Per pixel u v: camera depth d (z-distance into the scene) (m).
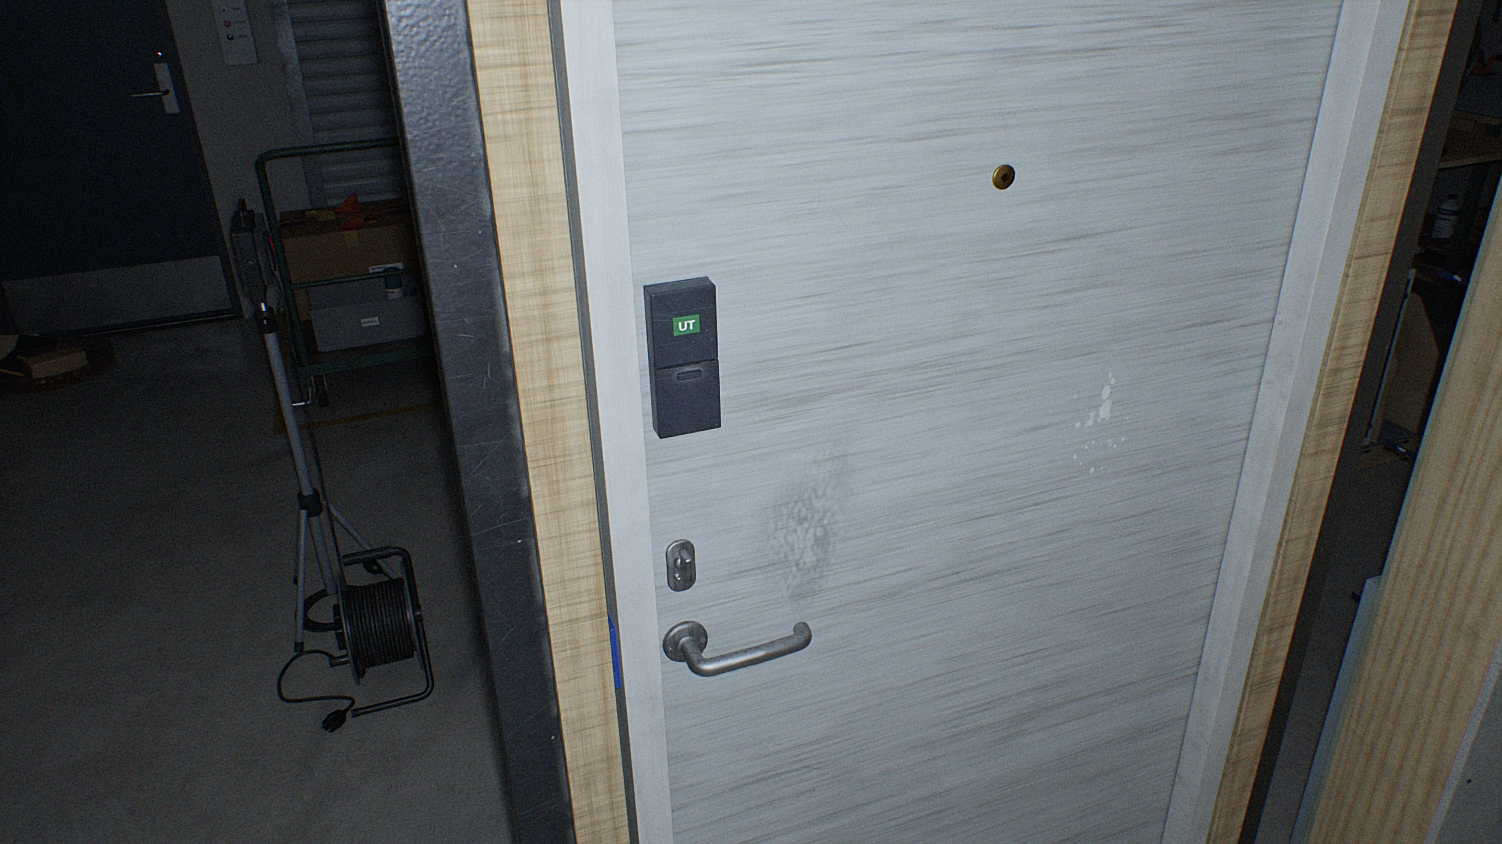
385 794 2.372
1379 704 1.618
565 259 0.922
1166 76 1.121
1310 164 1.233
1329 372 1.331
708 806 1.335
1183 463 1.379
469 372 0.951
